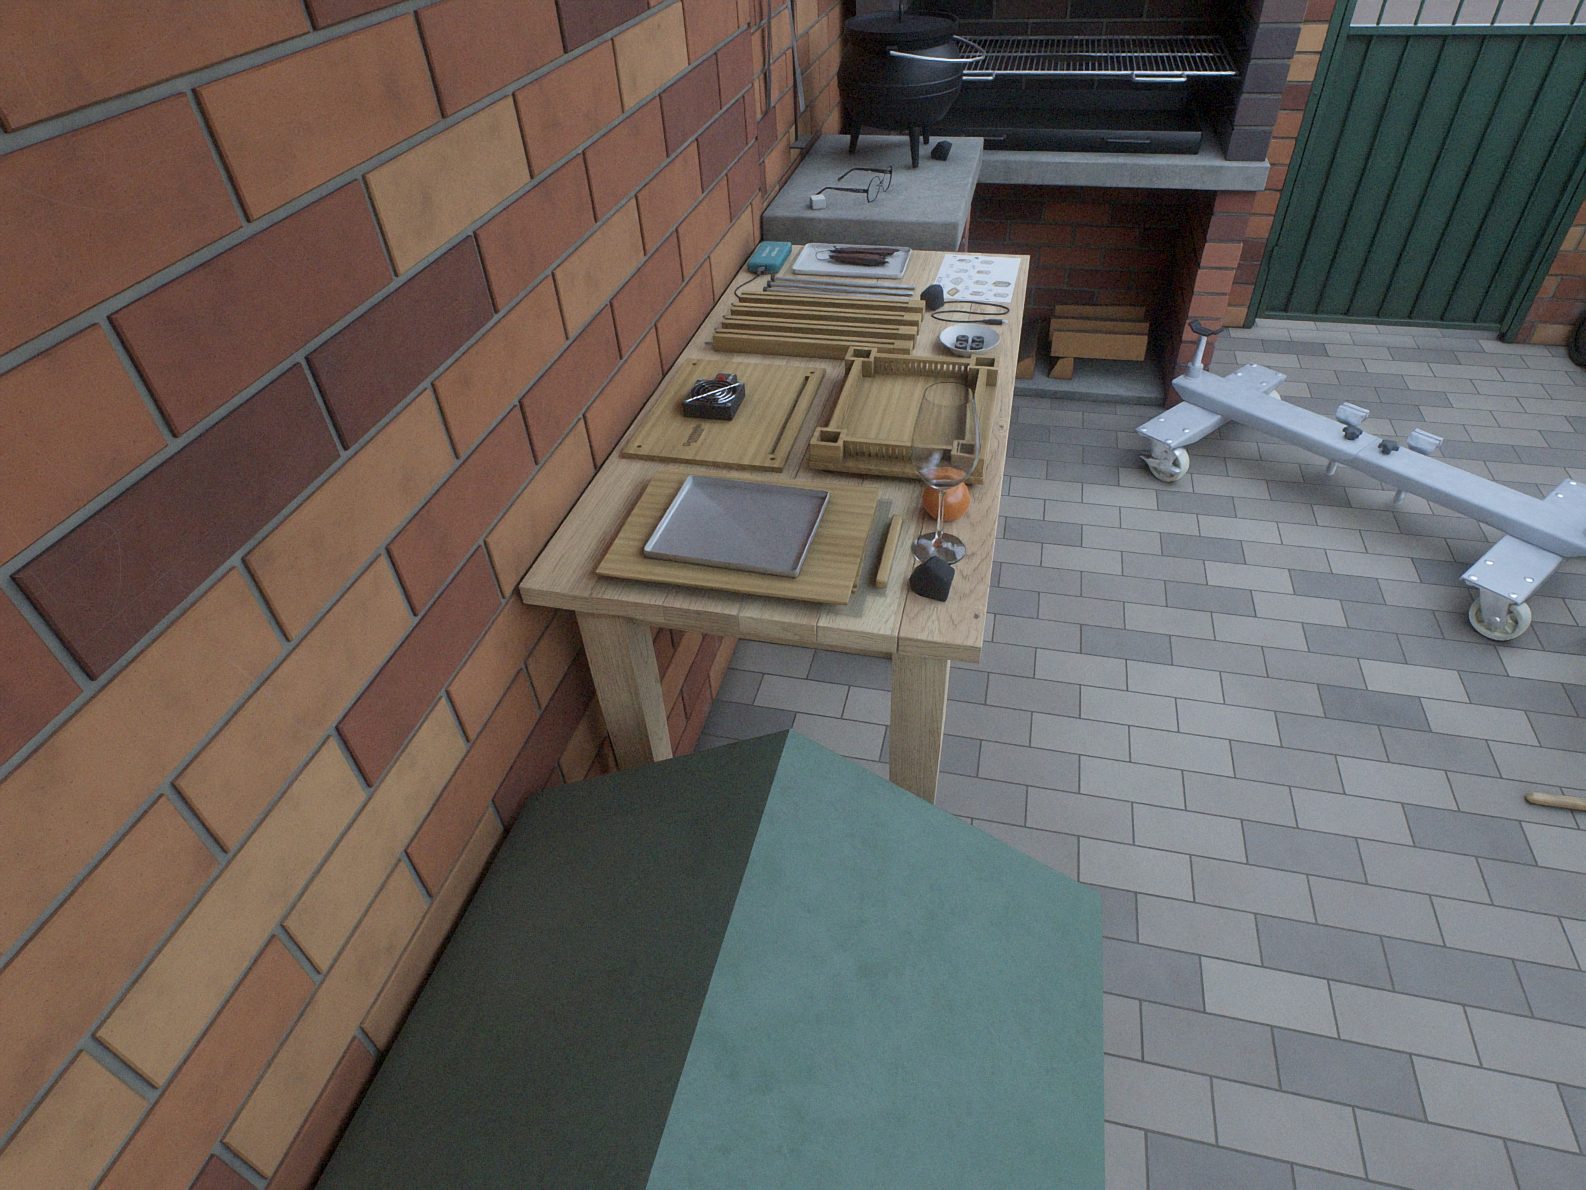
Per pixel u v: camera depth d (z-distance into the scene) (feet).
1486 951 5.370
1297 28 7.664
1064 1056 3.106
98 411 2.042
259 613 2.562
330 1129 3.139
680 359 5.414
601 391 4.549
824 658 7.421
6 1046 2.009
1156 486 9.000
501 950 3.381
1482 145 9.698
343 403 2.786
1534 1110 4.732
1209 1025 5.124
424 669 3.354
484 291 3.441
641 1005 2.788
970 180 7.118
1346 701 6.840
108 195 2.006
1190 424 8.902
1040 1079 3.011
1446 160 9.906
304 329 2.600
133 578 2.173
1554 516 7.332
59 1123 2.154
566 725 4.580
